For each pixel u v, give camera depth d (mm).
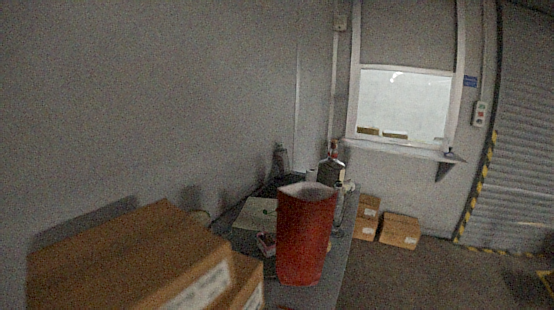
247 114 609
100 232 157
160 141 345
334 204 294
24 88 120
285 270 322
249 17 519
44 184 159
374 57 1493
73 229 197
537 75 822
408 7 1239
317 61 1222
